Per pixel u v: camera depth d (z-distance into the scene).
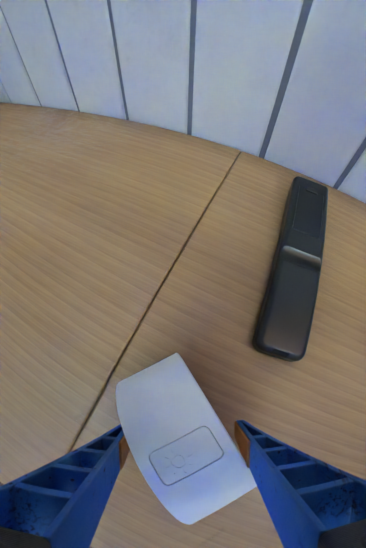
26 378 0.175
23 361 0.181
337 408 0.173
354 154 0.249
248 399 0.178
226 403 0.177
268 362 0.192
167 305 0.212
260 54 0.199
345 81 0.183
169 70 0.253
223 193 0.273
